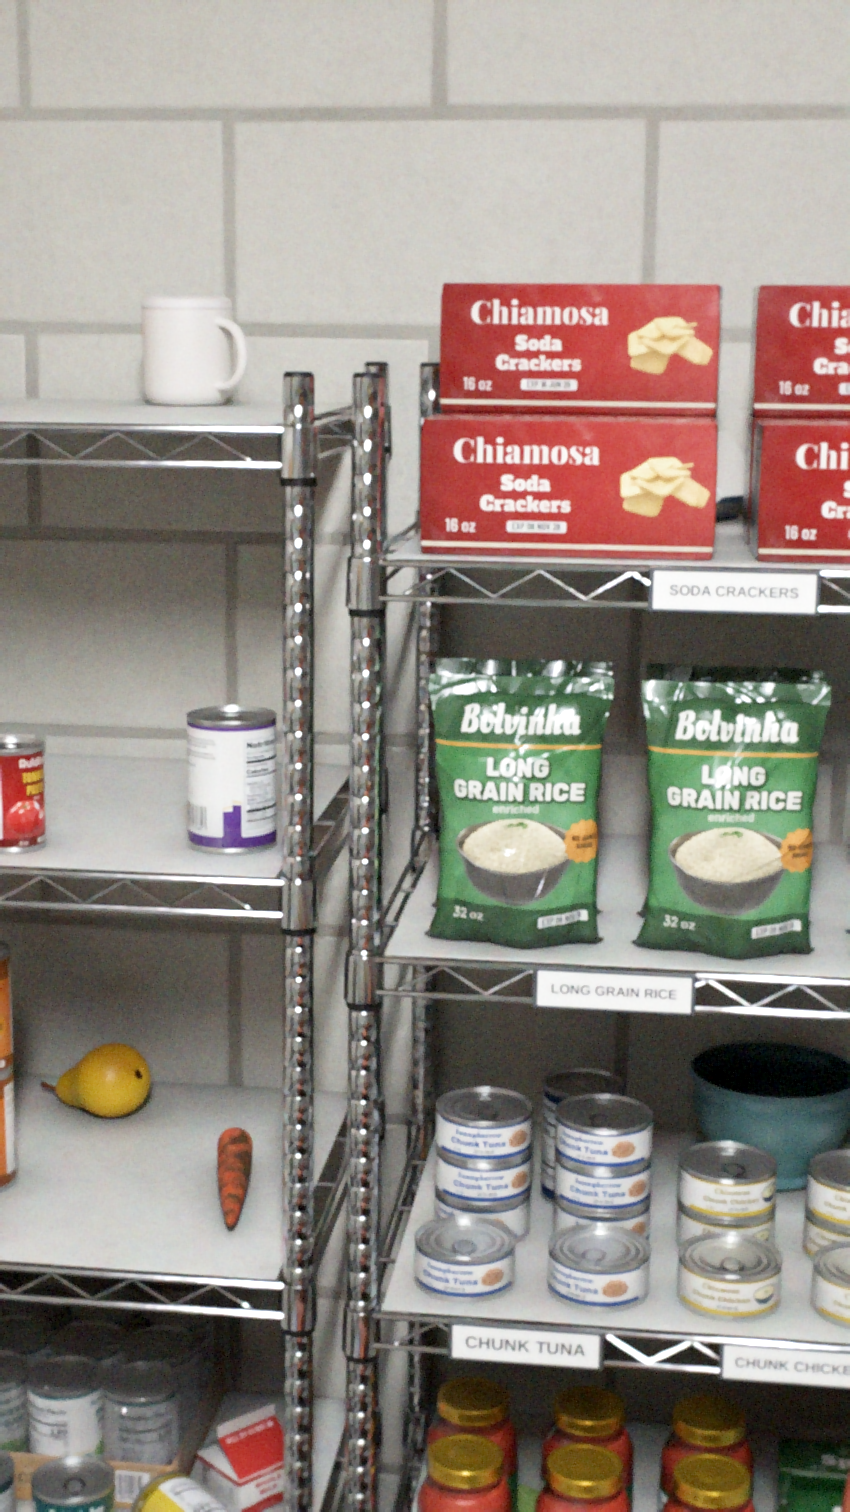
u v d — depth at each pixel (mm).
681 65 1929
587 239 1973
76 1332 2142
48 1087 2134
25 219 2041
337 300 2016
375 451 1582
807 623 2018
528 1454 2128
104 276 2042
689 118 1939
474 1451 1825
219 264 2024
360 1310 1726
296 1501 1771
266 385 2042
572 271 1981
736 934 1647
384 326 2016
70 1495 1848
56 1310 2181
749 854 1641
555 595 2046
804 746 1627
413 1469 2223
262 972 2168
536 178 1968
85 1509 1841
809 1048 2056
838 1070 2027
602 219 1967
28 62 2011
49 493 2094
